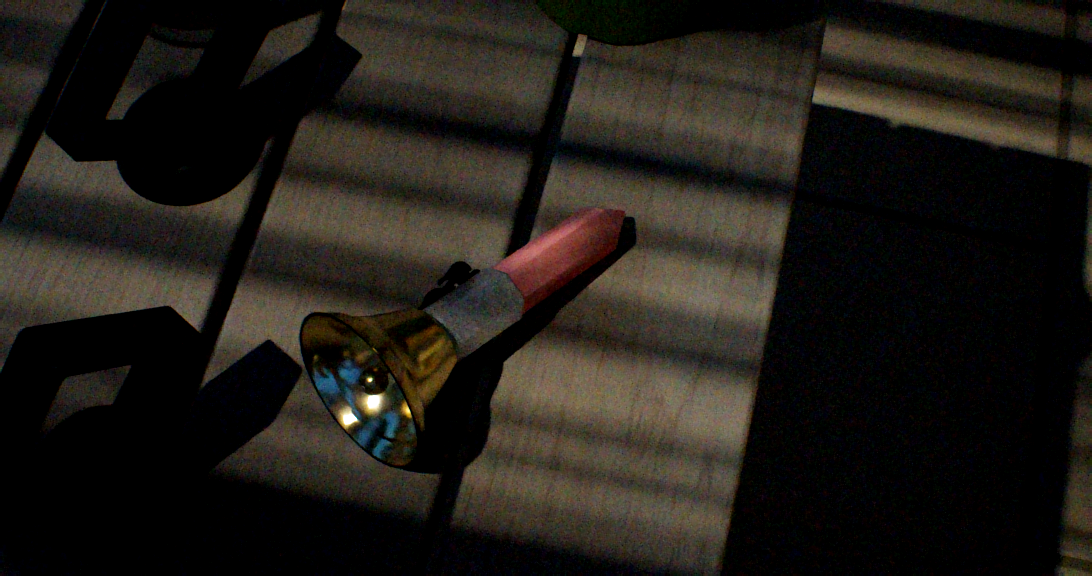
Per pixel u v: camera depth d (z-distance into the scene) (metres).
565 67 0.669
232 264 0.616
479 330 0.566
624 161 0.634
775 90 0.652
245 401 0.581
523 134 0.639
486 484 0.568
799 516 1.361
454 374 0.565
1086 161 1.543
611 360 0.592
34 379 0.480
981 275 1.479
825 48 1.602
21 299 0.600
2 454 0.490
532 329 0.598
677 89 0.652
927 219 1.509
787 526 1.357
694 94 0.651
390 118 0.642
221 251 0.611
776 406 1.411
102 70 0.559
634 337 0.597
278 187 0.626
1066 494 1.374
